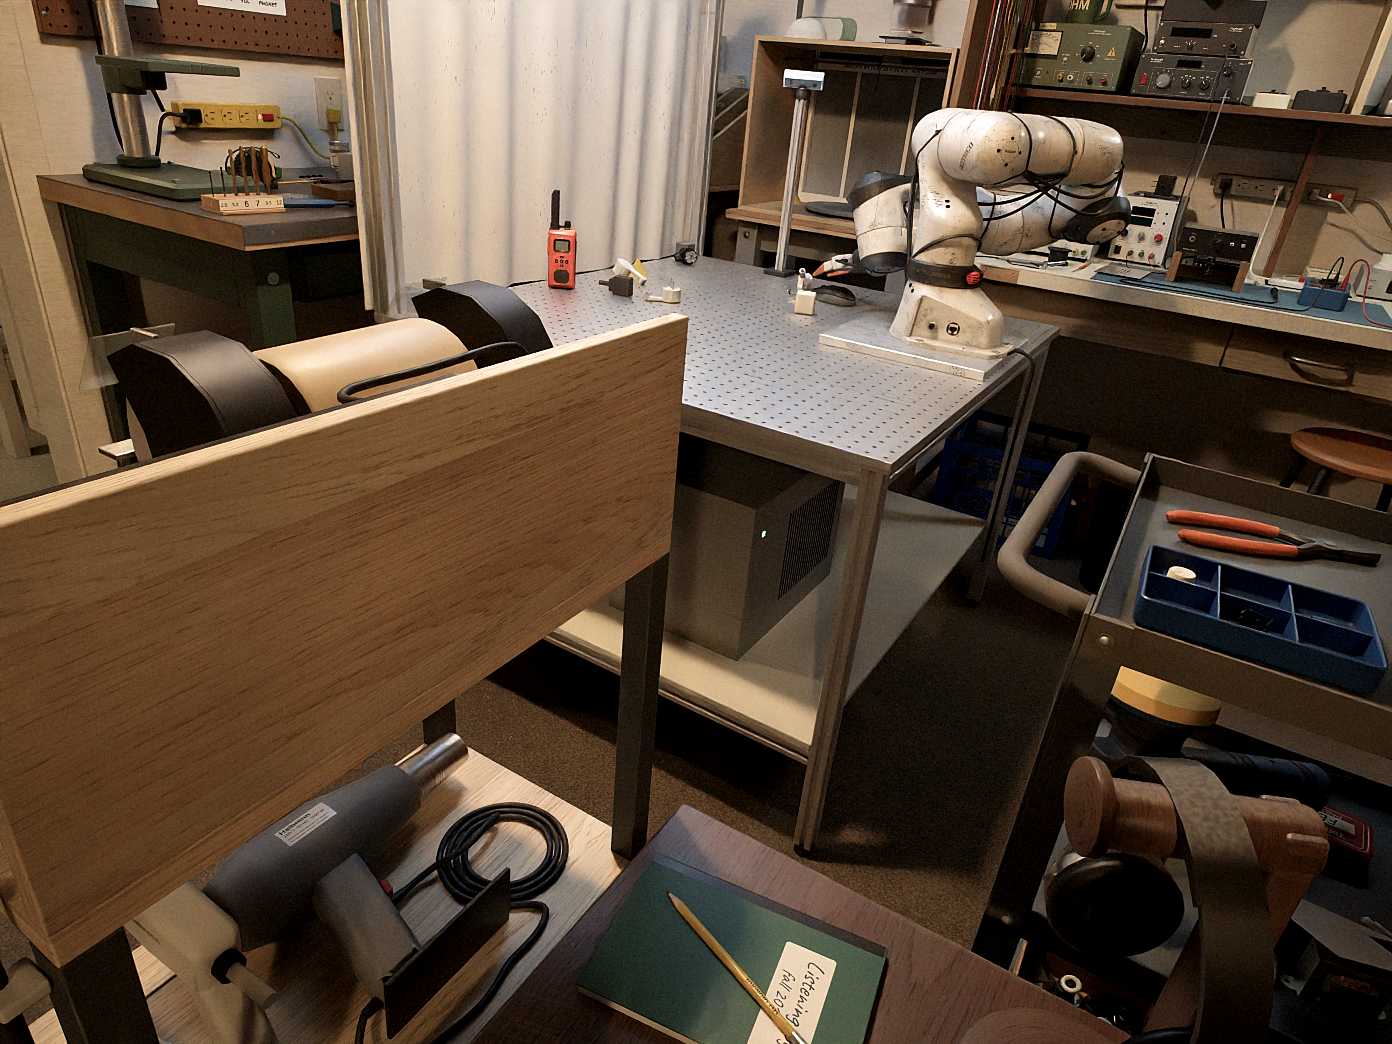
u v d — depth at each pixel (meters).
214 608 0.352
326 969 0.691
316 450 0.371
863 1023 0.584
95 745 0.326
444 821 0.835
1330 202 2.203
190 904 0.574
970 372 1.454
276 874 0.682
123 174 1.545
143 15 1.680
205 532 0.338
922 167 1.518
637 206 2.078
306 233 1.446
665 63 2.005
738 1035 0.569
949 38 2.550
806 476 1.517
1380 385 1.785
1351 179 2.189
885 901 1.355
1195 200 2.373
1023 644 2.049
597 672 1.814
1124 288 1.907
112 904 0.352
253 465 0.347
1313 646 0.659
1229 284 2.043
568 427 0.522
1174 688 0.843
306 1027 0.648
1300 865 0.406
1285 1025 0.696
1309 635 0.662
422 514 0.438
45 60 1.589
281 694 0.395
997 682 1.903
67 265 1.707
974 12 1.907
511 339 0.621
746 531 1.397
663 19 1.960
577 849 0.819
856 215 1.684
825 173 2.706
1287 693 0.573
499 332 0.619
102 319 1.745
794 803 1.526
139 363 0.463
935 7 2.542
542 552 0.537
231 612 0.359
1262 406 2.456
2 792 0.302
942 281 1.522
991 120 1.373
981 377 1.447
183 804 0.367
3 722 0.295
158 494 0.318
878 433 1.180
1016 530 0.739
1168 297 1.869
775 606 1.584
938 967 0.637
